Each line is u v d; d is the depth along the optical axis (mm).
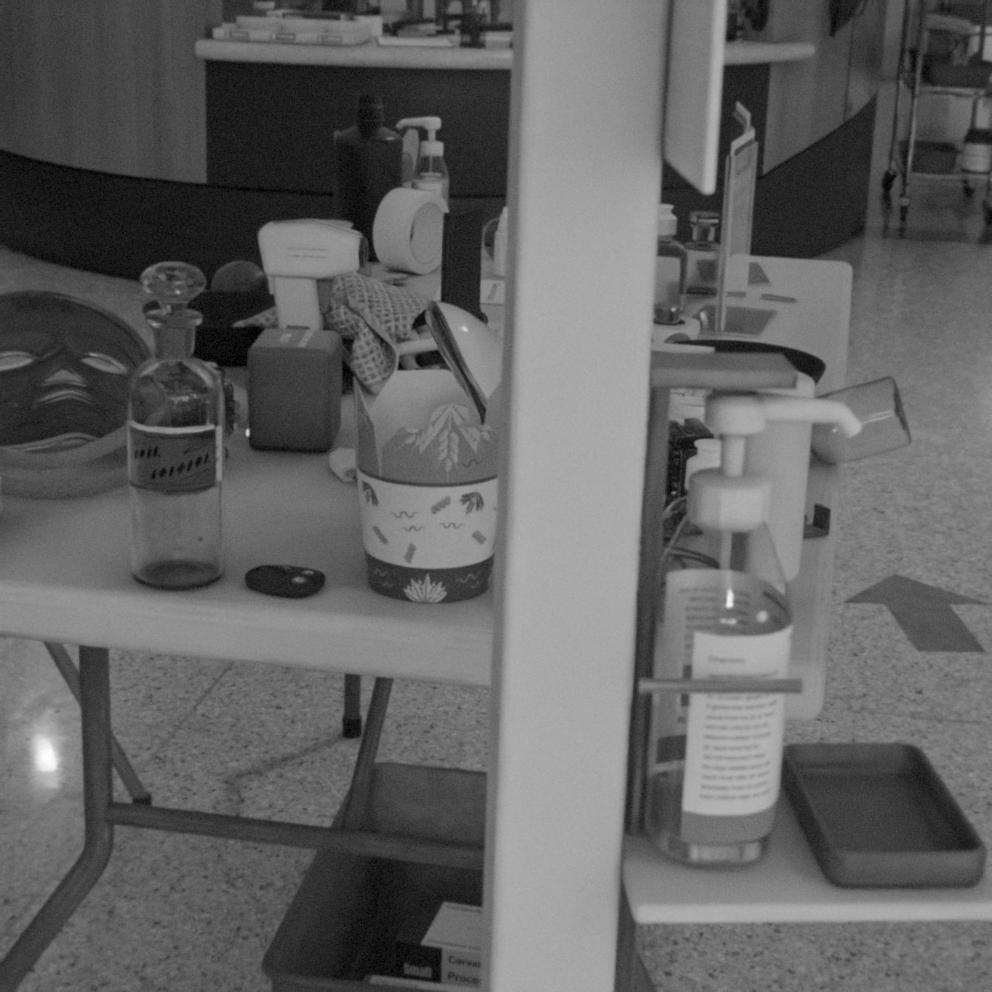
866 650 3292
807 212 6707
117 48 5870
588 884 753
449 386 1424
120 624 1370
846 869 731
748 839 740
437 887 2375
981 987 2284
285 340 1718
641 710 755
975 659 3268
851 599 3526
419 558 1356
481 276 2513
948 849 763
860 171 7207
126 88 5889
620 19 653
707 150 593
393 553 1362
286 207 5818
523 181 668
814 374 1901
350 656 1343
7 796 2674
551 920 756
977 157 7587
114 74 5901
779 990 2264
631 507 706
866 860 730
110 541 1475
